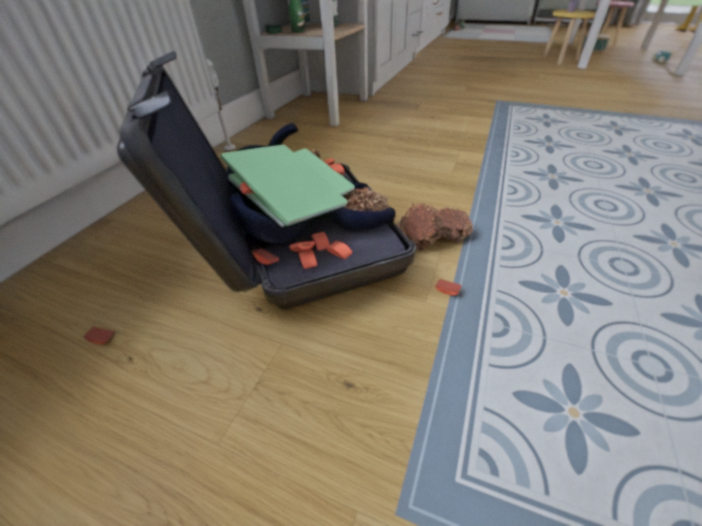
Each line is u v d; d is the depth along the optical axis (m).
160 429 0.511
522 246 0.805
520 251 0.792
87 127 0.777
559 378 0.551
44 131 0.695
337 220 0.740
